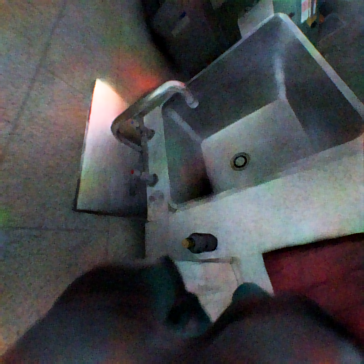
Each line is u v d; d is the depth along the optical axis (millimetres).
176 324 70
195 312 80
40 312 255
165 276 63
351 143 265
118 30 777
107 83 577
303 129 584
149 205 492
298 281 251
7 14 369
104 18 709
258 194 327
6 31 355
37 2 447
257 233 308
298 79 458
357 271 219
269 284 276
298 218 278
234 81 576
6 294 234
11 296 237
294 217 282
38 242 281
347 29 1150
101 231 379
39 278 267
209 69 526
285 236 282
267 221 304
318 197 270
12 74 336
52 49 436
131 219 463
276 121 651
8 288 237
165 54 1281
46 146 343
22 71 354
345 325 214
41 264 275
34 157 319
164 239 432
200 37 1076
